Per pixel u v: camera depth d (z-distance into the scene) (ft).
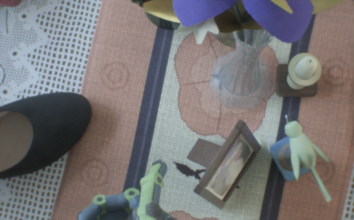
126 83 2.951
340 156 2.887
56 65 2.977
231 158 2.657
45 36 2.994
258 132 2.911
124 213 2.505
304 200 2.870
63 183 2.908
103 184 2.903
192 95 2.939
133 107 2.938
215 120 2.924
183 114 2.930
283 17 1.595
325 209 2.862
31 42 2.997
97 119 2.936
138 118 2.932
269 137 2.907
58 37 2.996
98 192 2.899
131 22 2.984
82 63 2.974
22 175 2.924
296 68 2.642
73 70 2.976
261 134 2.910
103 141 2.925
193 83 2.945
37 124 2.807
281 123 2.912
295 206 2.868
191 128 2.922
